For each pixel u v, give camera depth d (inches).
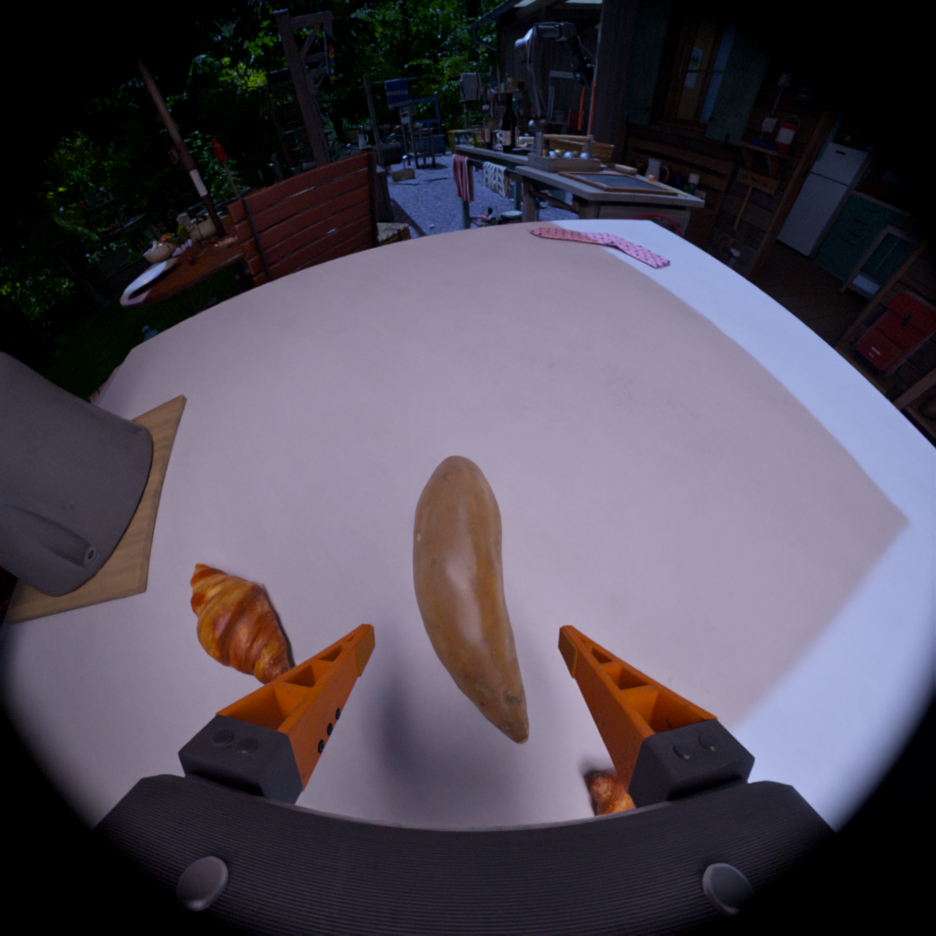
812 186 78.91
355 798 5.44
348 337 15.00
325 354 14.42
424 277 17.94
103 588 7.94
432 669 7.32
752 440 10.27
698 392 11.75
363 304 16.72
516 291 16.33
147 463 10.76
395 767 5.92
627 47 56.30
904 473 8.53
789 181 45.64
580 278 17.11
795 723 5.10
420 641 7.73
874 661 5.31
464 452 10.81
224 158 59.01
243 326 17.36
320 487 10.44
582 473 10.09
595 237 20.41
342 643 3.67
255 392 13.49
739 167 54.92
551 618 7.83
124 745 5.51
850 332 47.25
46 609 7.32
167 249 35.51
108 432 9.31
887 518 7.63
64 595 7.69
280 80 131.78
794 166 42.69
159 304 100.18
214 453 11.68
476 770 5.84
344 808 5.28
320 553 9.18
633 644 7.19
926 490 7.89
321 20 42.97
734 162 54.59
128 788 4.84
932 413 29.96
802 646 6.16
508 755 6.00
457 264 18.70
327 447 11.33
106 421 9.98
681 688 6.34
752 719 5.47
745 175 53.77
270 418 12.43
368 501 10.06
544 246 20.03
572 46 29.60
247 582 7.79
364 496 10.16
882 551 7.03
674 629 7.22
